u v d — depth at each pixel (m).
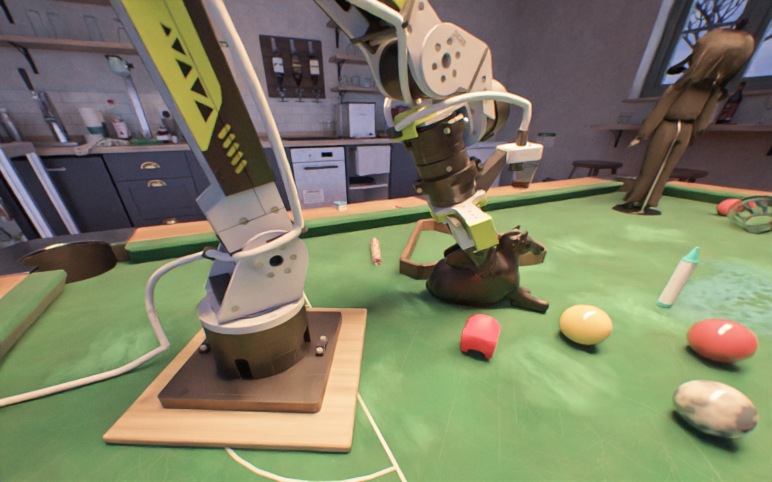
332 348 0.317
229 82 0.183
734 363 0.326
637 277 0.507
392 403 0.282
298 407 0.259
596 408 0.276
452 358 0.336
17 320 0.350
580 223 0.779
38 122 2.107
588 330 0.327
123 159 1.940
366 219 0.716
